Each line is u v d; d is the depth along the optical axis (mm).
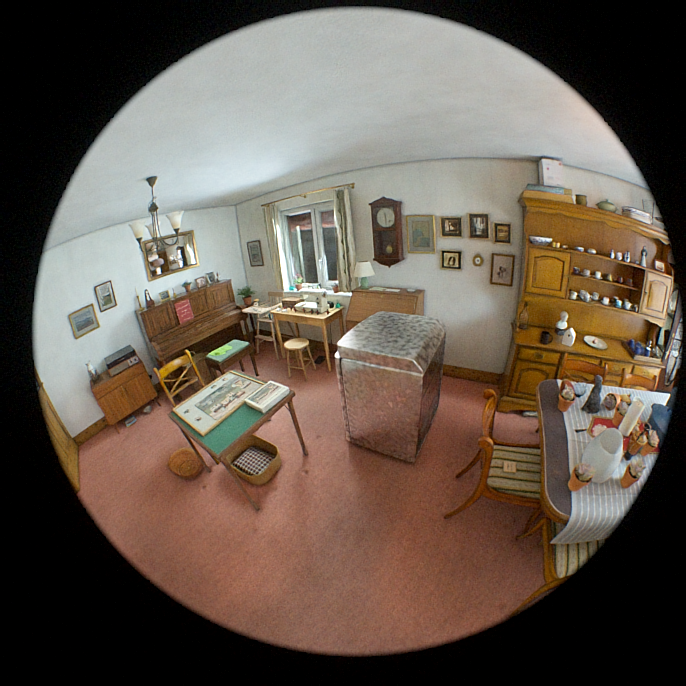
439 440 1978
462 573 907
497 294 2242
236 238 3693
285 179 2491
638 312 1259
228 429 1334
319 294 2933
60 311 1421
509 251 2024
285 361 3501
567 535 530
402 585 909
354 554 1138
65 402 1468
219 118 794
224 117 802
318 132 1268
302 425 2296
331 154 1786
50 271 1201
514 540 1007
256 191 2851
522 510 1193
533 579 687
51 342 1315
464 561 981
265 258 3618
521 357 1891
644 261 1113
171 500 1365
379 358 1541
